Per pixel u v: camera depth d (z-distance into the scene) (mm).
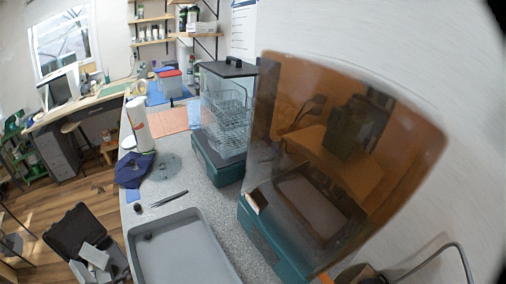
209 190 493
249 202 317
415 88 223
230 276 307
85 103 1115
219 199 471
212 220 418
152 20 1384
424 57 178
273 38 538
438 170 207
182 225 394
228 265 312
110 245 973
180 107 900
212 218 422
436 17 109
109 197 1325
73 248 740
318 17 361
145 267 294
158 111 864
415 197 267
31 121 820
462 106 131
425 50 169
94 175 1497
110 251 940
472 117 113
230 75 328
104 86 1441
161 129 721
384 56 261
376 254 380
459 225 145
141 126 538
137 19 1299
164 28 1593
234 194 488
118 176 471
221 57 909
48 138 1006
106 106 1265
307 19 393
